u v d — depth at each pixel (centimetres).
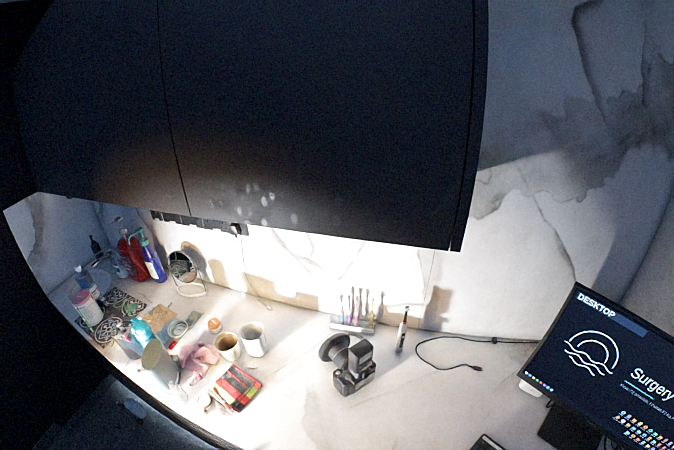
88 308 87.5
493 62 50.5
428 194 36.5
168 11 32.7
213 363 82.4
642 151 43.1
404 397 72.3
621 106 41.3
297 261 98.2
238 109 38.7
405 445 58.2
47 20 39.4
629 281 59.5
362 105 33.4
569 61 42.8
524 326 82.0
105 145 53.5
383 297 94.3
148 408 135.5
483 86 27.5
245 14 30.8
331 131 36.4
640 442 25.2
